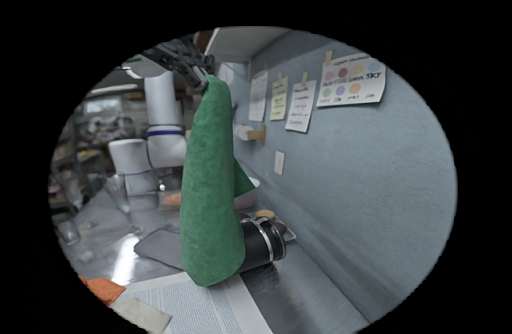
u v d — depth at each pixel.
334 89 0.398
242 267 0.341
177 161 0.814
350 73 0.343
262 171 0.947
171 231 0.533
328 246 0.526
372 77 0.296
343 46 0.326
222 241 0.268
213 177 0.241
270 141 0.797
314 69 0.445
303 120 0.539
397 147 0.294
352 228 0.428
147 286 0.351
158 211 0.666
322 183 0.513
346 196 0.434
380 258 0.356
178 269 0.406
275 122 0.723
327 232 0.523
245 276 0.396
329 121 0.444
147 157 0.747
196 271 0.291
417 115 0.244
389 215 0.330
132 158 0.725
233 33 0.519
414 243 0.283
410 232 0.290
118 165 0.729
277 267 0.424
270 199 0.902
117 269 0.387
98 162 2.097
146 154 0.742
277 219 0.612
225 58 0.833
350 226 0.434
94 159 2.002
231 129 0.277
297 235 0.697
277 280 0.386
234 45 0.652
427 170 0.251
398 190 0.306
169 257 0.427
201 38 1.013
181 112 5.415
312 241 0.604
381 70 0.270
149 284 0.356
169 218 0.622
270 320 0.294
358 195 0.399
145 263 0.416
